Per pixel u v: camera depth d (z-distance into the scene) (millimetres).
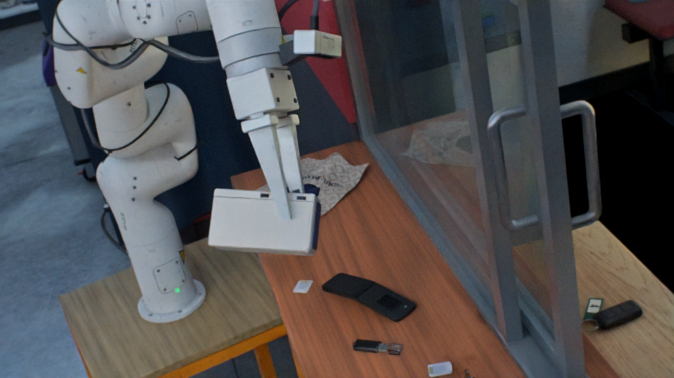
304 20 2133
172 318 1876
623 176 3681
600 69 4224
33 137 4960
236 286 1940
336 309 1511
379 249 1630
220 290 1938
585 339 1353
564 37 4118
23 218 4243
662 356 1394
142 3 1209
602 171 3737
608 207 3525
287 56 1168
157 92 1723
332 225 1719
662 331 1438
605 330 1462
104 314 1939
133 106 1650
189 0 1206
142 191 1773
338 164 1873
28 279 3809
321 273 1600
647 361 1391
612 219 3457
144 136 1700
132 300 1963
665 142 3835
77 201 4288
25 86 5591
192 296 1907
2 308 3667
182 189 3602
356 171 1848
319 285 1573
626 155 3805
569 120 4122
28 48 6146
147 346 1825
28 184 4515
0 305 3687
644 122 3997
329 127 2224
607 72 4239
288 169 1214
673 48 4273
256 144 1159
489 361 1350
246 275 1967
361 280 1537
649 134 3909
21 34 6409
